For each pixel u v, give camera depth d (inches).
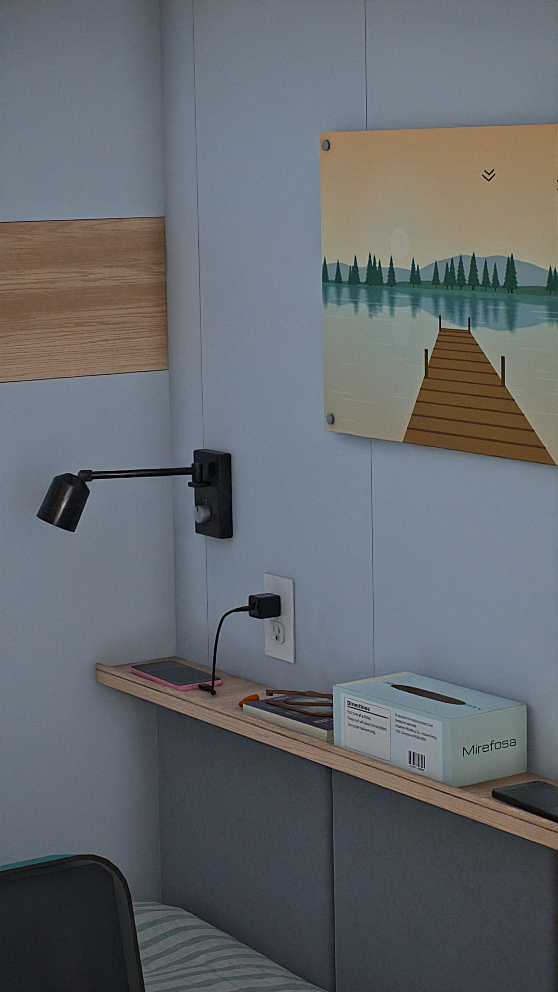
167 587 130.92
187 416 128.18
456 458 107.94
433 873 108.67
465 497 107.65
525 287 101.28
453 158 104.68
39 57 122.75
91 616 128.34
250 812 122.08
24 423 124.67
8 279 123.18
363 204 110.88
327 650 118.65
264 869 121.44
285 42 116.52
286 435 119.94
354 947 114.95
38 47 122.66
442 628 110.15
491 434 104.30
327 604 118.24
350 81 112.14
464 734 102.74
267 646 123.08
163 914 122.34
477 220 103.66
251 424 122.69
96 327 126.50
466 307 104.94
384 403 111.01
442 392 107.06
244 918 123.65
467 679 108.87
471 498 107.27
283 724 113.67
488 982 105.86
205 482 125.04
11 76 121.96
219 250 123.70
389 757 106.20
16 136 122.51
